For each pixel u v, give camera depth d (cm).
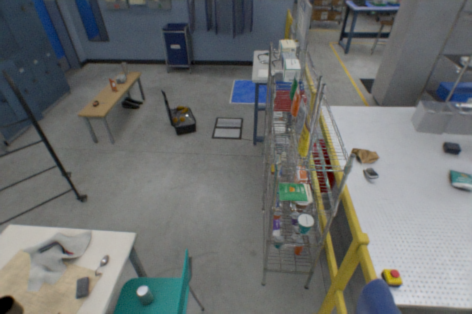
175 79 499.8
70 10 506.1
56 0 474.3
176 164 315.2
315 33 706.3
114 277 136.2
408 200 174.5
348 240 233.6
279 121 255.2
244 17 446.4
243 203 267.9
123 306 153.0
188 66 511.7
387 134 231.0
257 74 287.4
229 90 460.6
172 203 269.7
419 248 148.2
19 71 357.0
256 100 295.0
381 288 102.1
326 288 202.7
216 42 520.8
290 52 224.8
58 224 252.7
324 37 678.3
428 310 189.7
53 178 301.0
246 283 206.7
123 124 384.2
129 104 415.6
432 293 129.8
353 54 581.9
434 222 161.1
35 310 124.7
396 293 130.2
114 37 531.5
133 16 503.3
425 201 173.6
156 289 159.9
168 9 490.4
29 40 362.4
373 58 561.6
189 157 324.6
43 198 278.2
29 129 379.0
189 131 360.9
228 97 441.0
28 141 356.7
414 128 237.1
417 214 165.8
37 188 289.5
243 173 301.2
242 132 363.0
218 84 479.7
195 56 542.1
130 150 337.5
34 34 365.6
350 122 246.5
